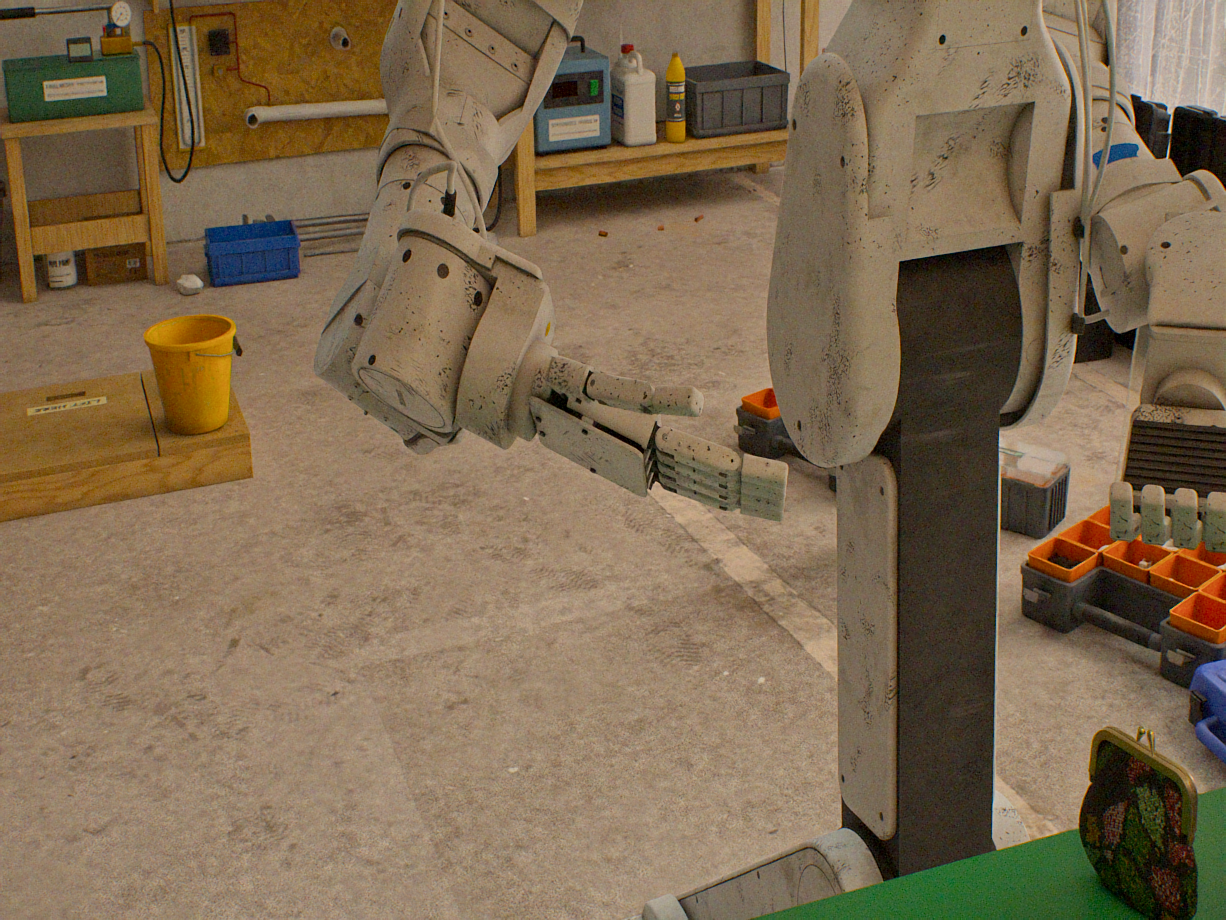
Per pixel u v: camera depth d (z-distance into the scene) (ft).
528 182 19.068
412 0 4.002
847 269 3.992
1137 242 4.015
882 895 3.262
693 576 11.331
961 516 4.343
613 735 9.547
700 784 9.078
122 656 10.531
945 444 4.279
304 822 8.852
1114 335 15.391
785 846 8.552
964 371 4.202
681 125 19.788
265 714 9.854
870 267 3.982
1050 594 10.483
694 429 13.739
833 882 4.545
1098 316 4.198
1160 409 3.713
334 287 17.616
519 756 9.375
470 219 3.929
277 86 19.251
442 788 9.107
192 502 12.664
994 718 4.543
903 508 4.270
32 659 10.526
